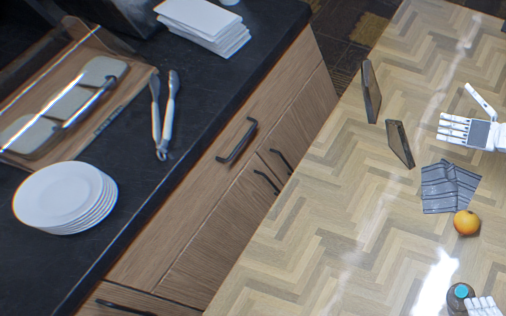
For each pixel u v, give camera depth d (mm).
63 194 866
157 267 1044
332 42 2365
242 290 1007
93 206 857
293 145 1444
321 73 1460
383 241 1100
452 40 1441
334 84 2240
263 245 1060
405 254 1092
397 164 1205
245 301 997
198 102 1053
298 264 1049
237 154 1186
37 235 870
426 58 1392
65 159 932
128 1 1024
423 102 1312
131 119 1011
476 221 1085
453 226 1141
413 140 1247
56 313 816
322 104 1536
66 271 846
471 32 1468
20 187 848
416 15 1474
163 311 1116
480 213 1167
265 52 1145
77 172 885
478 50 1434
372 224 1117
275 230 1080
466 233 1087
